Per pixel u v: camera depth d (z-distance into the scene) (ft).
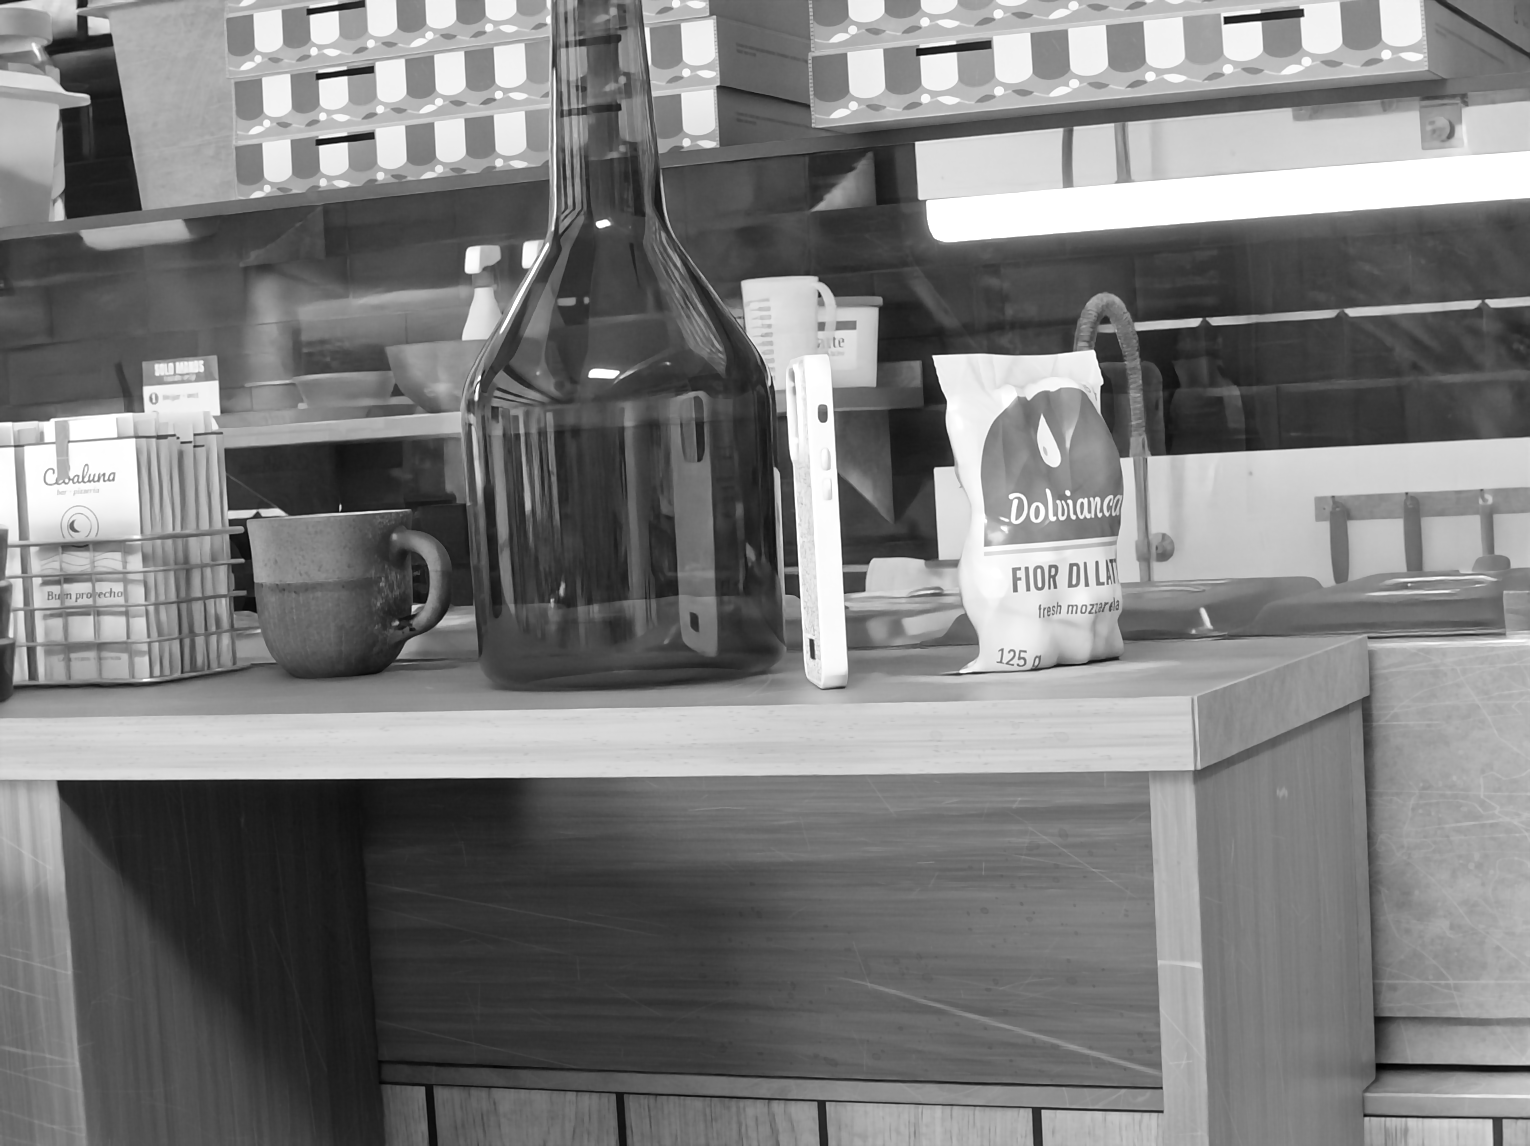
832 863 5.324
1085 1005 5.149
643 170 4.932
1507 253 13.484
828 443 4.509
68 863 4.874
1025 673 4.616
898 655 5.209
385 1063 5.732
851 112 5.213
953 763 4.203
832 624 4.519
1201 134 5.448
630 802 5.479
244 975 5.327
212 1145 5.210
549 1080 5.588
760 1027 5.399
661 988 5.475
